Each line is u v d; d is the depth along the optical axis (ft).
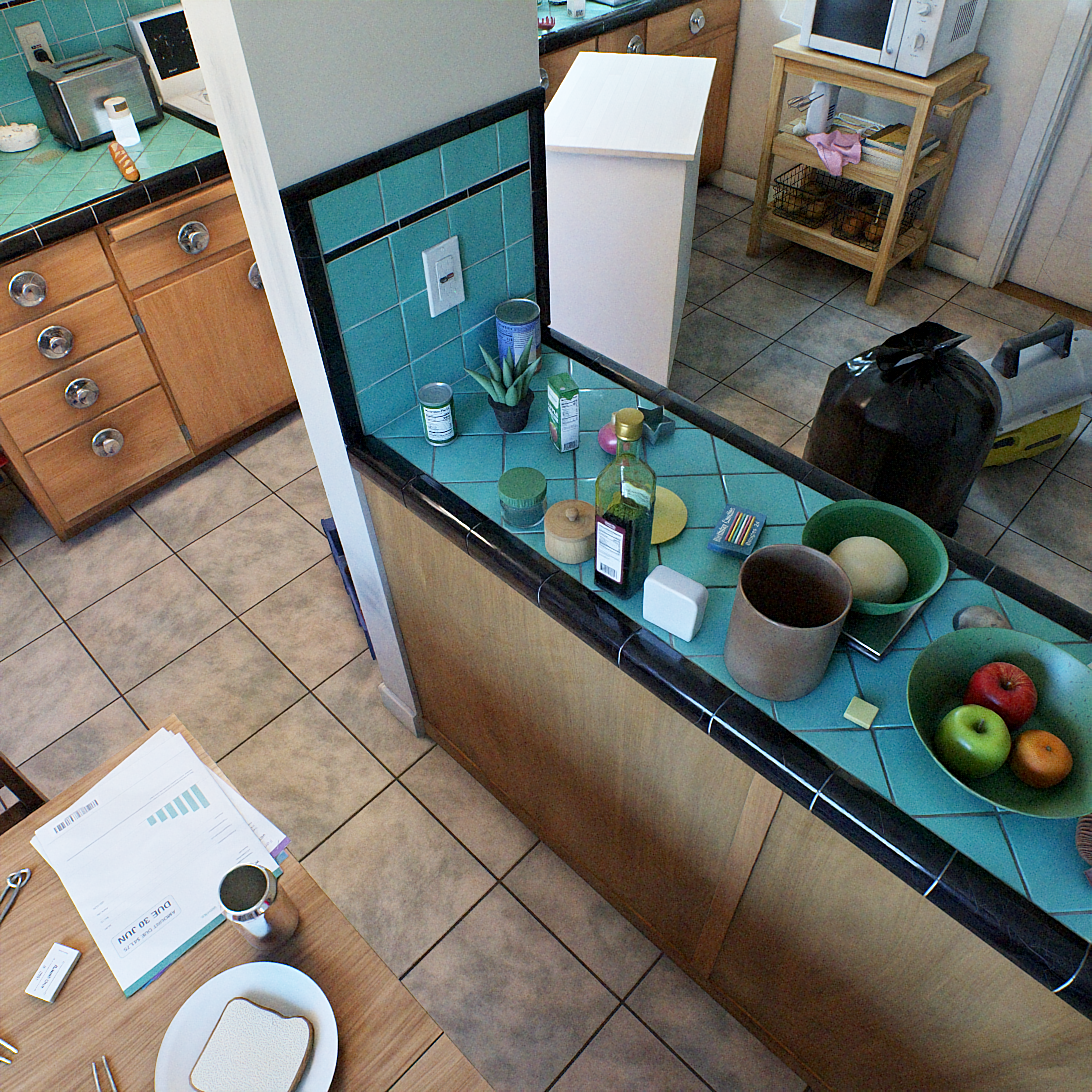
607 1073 5.028
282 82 3.208
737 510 3.989
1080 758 3.008
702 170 12.459
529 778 5.481
